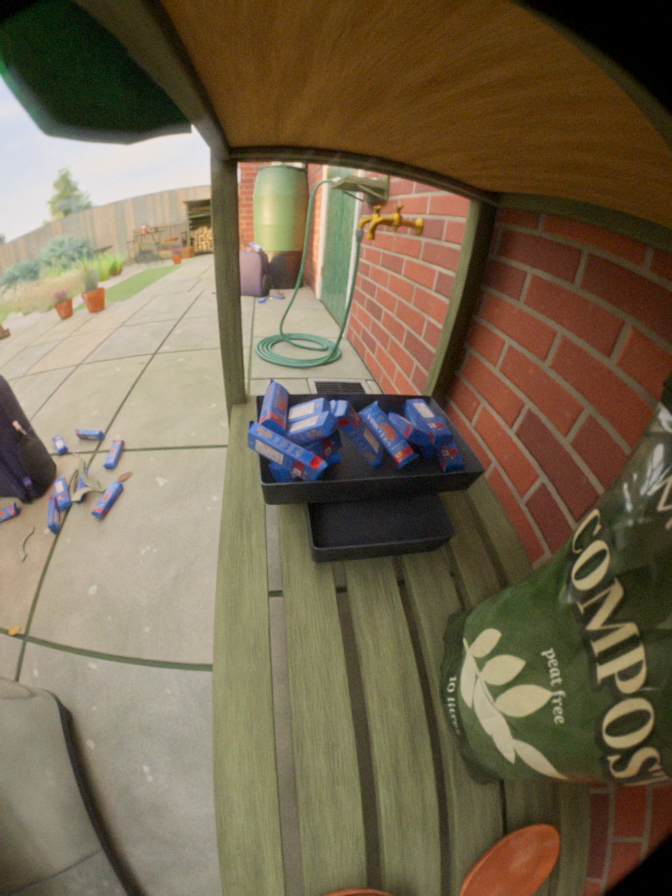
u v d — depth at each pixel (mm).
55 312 2420
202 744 358
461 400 625
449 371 621
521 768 102
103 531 651
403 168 286
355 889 87
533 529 409
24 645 430
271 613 539
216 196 352
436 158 219
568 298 270
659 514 72
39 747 215
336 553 377
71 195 7044
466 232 403
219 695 277
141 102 106
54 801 158
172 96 91
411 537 428
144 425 943
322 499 403
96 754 309
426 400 537
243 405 668
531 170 134
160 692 417
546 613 142
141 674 436
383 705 266
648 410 175
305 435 393
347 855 131
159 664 458
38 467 662
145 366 1271
